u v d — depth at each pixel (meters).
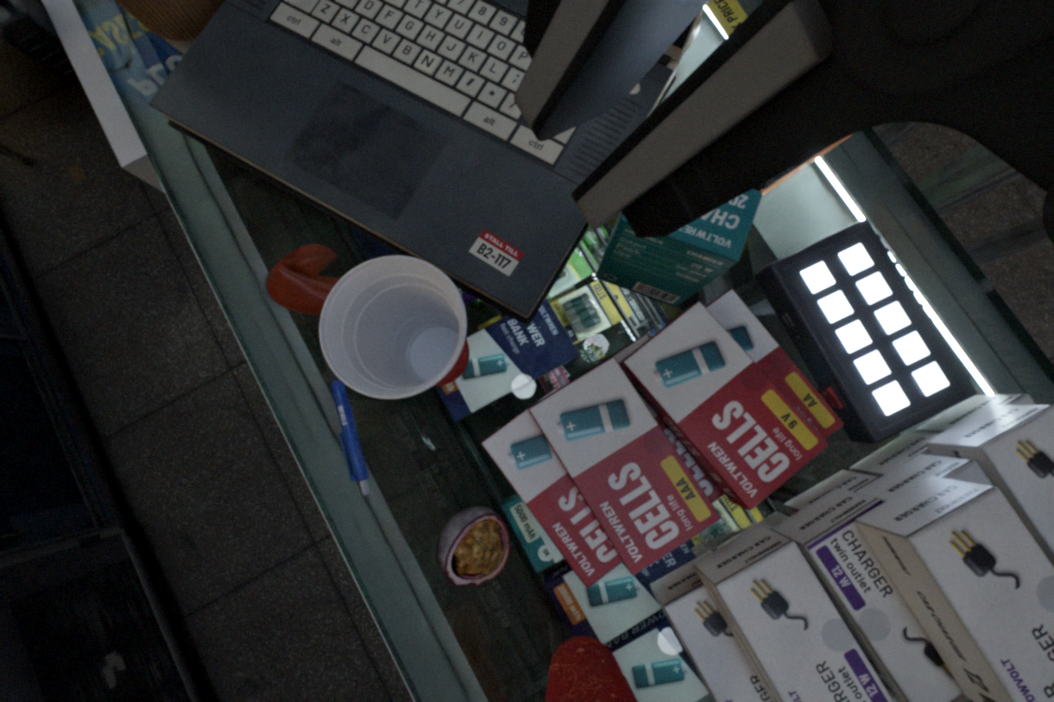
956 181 0.448
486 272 0.282
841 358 0.290
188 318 1.276
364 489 0.306
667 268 0.263
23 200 1.342
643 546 0.255
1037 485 0.233
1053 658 0.191
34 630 0.862
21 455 1.038
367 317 0.252
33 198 1.342
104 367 1.265
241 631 1.159
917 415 0.284
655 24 0.051
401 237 0.287
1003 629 0.193
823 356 0.292
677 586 0.278
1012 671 0.191
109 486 1.210
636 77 0.065
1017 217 1.237
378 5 0.310
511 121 0.295
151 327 1.276
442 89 0.300
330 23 0.311
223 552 1.187
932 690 0.222
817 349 0.294
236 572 1.179
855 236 0.301
